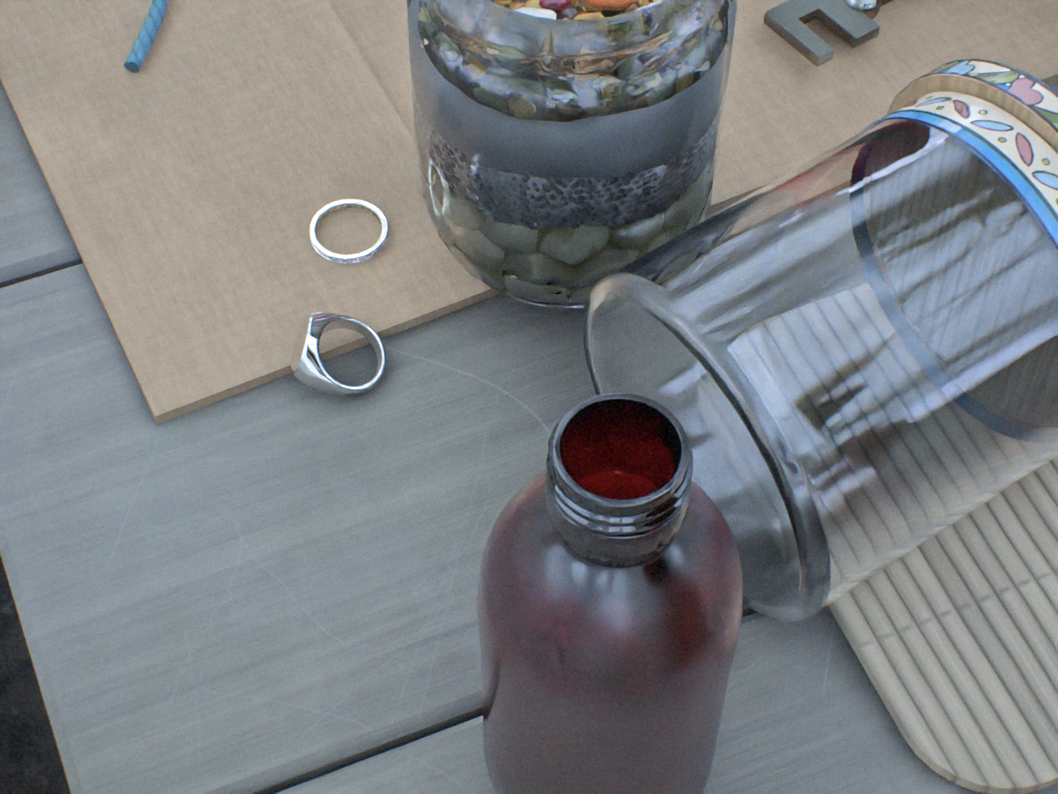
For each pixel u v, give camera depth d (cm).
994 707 47.4
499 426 52.7
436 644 48.8
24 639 129.6
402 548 50.5
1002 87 45.7
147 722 47.5
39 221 57.0
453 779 46.7
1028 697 47.5
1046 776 46.3
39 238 56.6
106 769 46.8
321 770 47.3
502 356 54.1
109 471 51.8
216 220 56.5
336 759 47.3
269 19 61.4
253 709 47.7
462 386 53.5
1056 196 44.3
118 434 52.5
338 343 53.9
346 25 61.2
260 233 56.2
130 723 47.5
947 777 46.7
